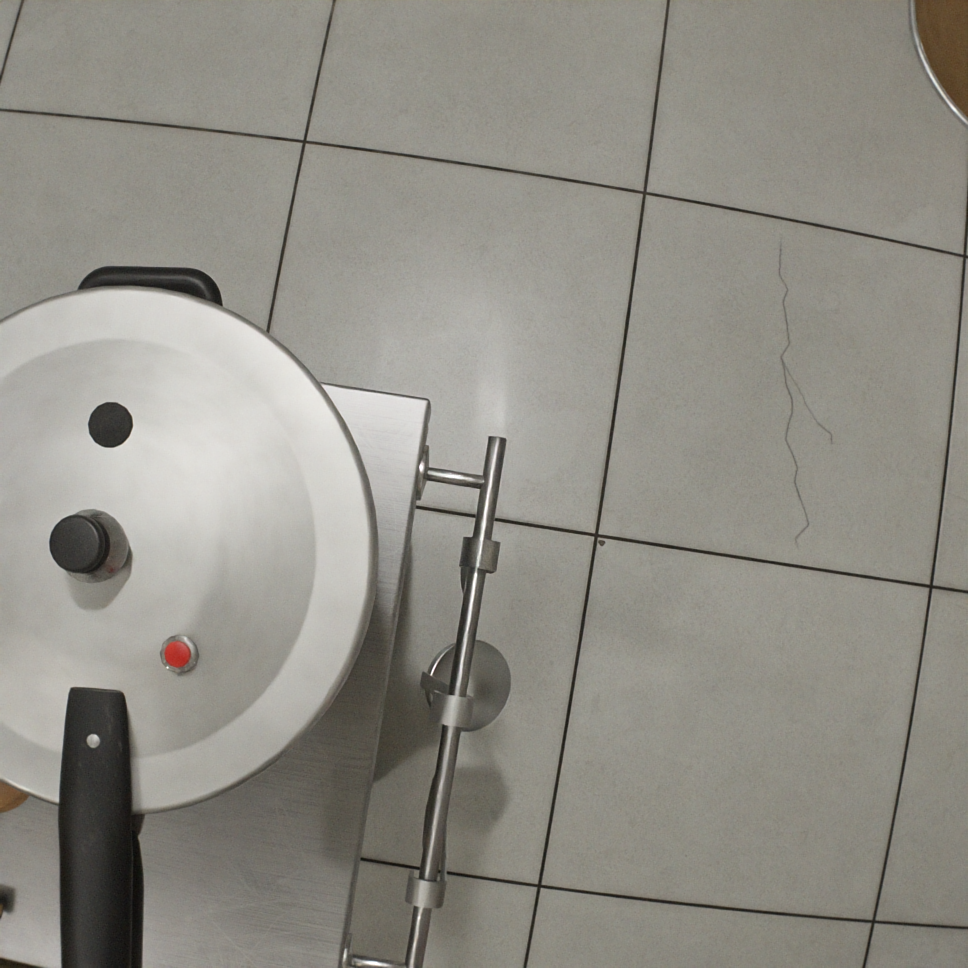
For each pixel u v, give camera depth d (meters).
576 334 1.769
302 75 1.798
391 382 1.762
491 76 1.800
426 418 0.873
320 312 1.770
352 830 0.849
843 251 1.782
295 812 0.850
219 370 0.648
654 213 1.784
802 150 1.794
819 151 1.794
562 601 1.740
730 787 1.720
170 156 1.787
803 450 1.758
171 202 1.782
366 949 1.698
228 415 0.643
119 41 1.802
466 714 0.870
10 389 0.645
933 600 1.742
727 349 1.769
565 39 1.805
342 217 1.781
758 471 1.756
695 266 1.779
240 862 0.846
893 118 1.800
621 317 1.772
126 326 0.650
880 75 1.806
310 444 0.646
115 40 1.802
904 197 1.790
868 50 1.809
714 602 1.741
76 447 0.633
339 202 1.783
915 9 1.796
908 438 1.761
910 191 1.791
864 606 1.741
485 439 1.757
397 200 1.783
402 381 1.762
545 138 1.792
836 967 1.699
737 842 1.714
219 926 0.842
